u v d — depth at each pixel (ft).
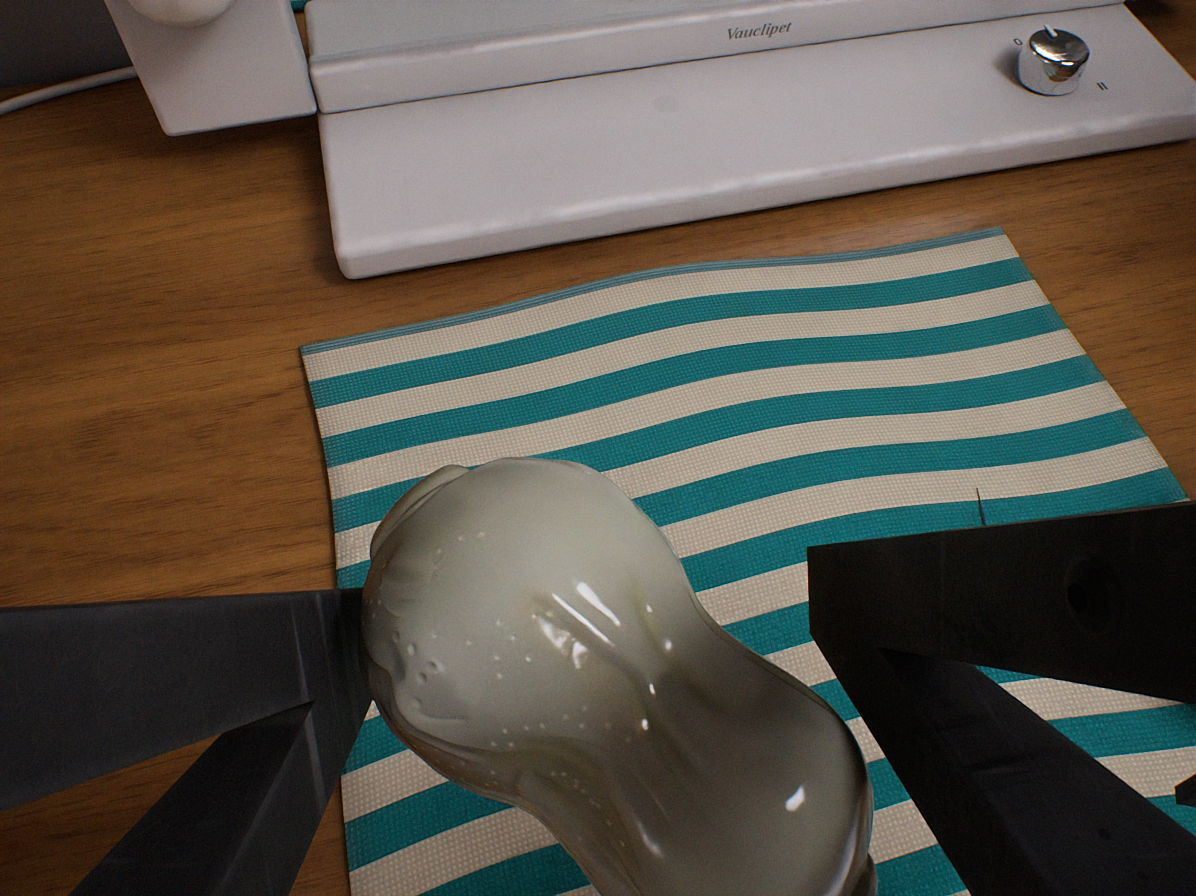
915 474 1.035
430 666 0.246
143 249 1.208
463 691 0.244
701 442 1.053
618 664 0.248
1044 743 0.231
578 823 0.255
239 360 1.113
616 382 1.093
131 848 0.221
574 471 0.281
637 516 0.278
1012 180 1.306
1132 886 0.191
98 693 0.170
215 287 1.174
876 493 1.021
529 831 0.825
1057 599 0.179
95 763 0.168
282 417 1.069
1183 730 0.880
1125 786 0.216
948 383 1.101
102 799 0.841
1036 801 0.214
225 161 1.301
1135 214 1.274
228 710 0.218
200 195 1.263
